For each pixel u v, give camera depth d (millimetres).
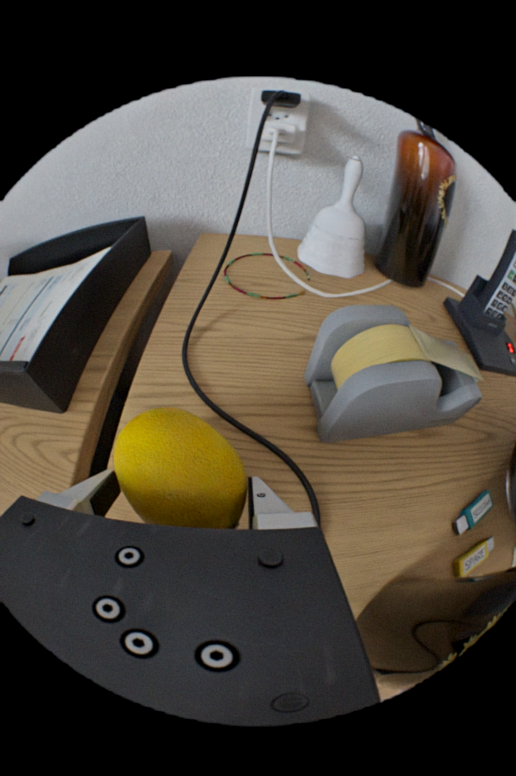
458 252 286
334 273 269
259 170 241
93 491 97
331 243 246
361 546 135
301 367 198
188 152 211
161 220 305
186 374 184
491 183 109
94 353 218
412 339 126
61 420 181
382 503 149
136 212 287
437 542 133
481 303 211
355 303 248
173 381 184
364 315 130
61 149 109
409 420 154
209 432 115
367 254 317
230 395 182
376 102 77
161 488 92
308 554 58
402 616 76
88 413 187
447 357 134
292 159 222
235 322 219
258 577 51
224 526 100
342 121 151
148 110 118
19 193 145
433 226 194
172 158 216
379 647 69
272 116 150
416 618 66
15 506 56
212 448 107
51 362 158
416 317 250
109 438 468
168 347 200
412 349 121
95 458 414
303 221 306
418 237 214
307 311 233
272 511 93
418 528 140
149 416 114
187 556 56
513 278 157
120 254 231
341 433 155
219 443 113
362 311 132
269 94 92
